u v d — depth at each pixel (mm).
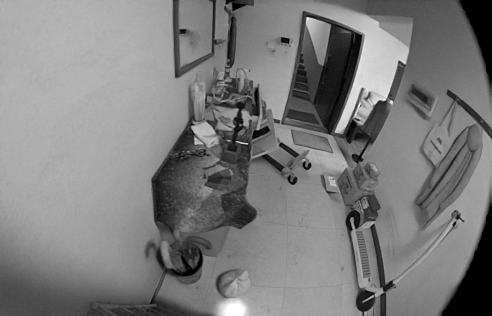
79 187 300
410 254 395
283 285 894
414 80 612
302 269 971
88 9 210
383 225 906
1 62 94
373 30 1242
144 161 579
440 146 340
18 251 127
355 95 1984
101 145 359
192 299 860
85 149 310
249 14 1884
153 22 432
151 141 606
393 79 2261
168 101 681
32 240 165
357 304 518
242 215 599
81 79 261
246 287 810
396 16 607
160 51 525
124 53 361
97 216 361
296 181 1645
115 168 424
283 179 1785
